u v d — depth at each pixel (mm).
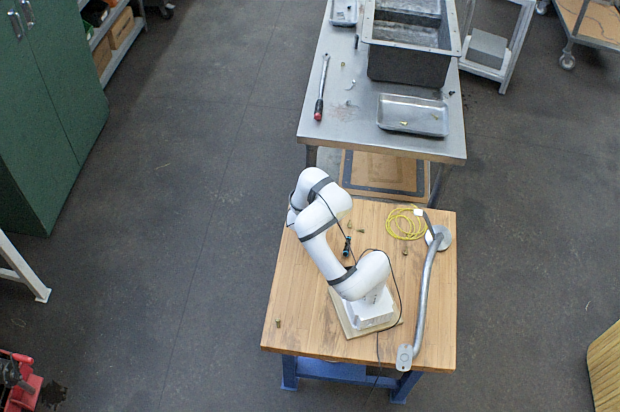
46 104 2198
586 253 2460
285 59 3278
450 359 1498
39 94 2120
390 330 1553
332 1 2254
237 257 2408
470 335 2198
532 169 2787
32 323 2154
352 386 2060
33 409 1809
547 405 1993
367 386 2061
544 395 2022
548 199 2663
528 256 2445
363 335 1537
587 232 2539
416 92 1925
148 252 2408
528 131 2970
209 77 3161
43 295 2208
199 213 2548
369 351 1512
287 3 3702
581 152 2892
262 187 2652
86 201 2575
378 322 1532
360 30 2160
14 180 2036
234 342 2161
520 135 2945
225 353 2130
